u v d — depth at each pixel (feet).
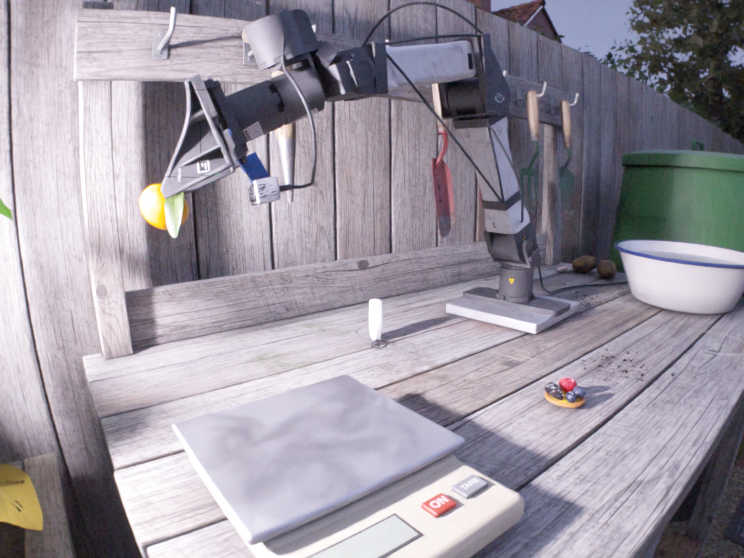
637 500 1.068
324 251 3.143
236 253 2.757
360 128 3.143
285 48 1.524
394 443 1.171
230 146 1.621
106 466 2.436
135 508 1.073
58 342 2.187
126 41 1.785
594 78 4.997
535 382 1.869
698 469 1.183
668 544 3.278
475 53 2.057
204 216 2.593
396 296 3.240
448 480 1.084
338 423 1.275
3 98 1.800
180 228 2.522
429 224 3.693
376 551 0.852
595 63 4.975
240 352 2.209
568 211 3.910
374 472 1.048
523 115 3.560
